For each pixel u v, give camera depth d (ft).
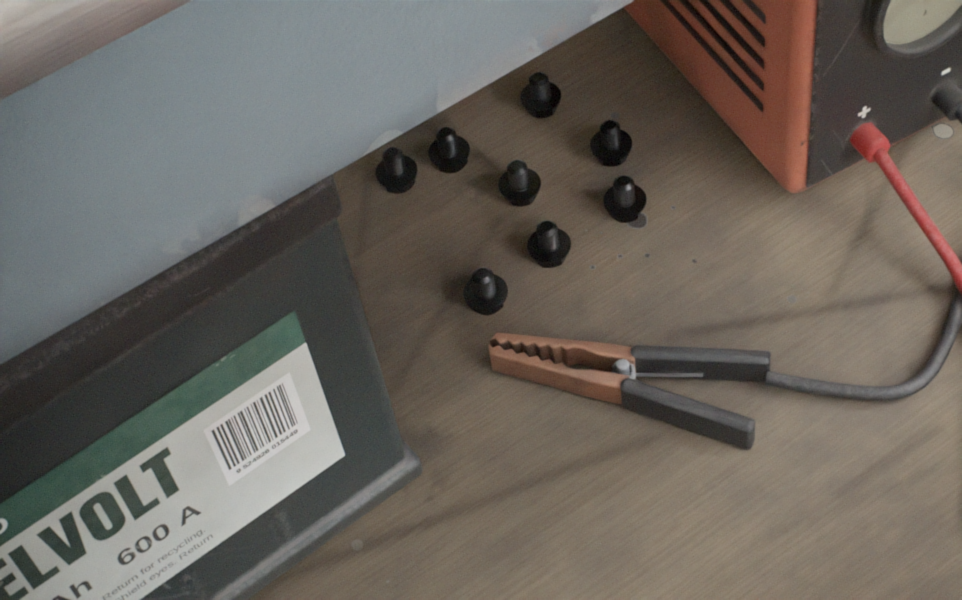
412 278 2.641
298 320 2.037
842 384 2.447
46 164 0.349
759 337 2.543
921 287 2.581
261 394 2.077
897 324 2.544
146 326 1.854
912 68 2.554
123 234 0.376
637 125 2.800
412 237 2.688
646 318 2.574
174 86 0.357
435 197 2.733
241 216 0.396
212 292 1.891
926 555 2.320
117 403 1.912
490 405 2.497
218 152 0.378
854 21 2.391
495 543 2.365
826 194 2.696
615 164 2.745
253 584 2.313
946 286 2.580
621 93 2.844
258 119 0.379
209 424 2.045
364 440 2.298
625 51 2.899
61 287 0.375
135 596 2.165
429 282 2.634
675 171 2.739
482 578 2.334
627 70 2.873
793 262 2.621
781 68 2.453
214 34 0.355
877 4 2.351
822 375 2.498
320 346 2.099
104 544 2.054
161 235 0.383
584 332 2.565
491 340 2.501
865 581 2.302
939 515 2.355
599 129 2.800
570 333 2.565
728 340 2.543
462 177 2.755
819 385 2.446
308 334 2.068
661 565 2.332
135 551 2.105
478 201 2.724
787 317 2.562
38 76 0.186
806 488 2.390
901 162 2.726
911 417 2.449
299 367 2.094
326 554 2.367
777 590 2.301
